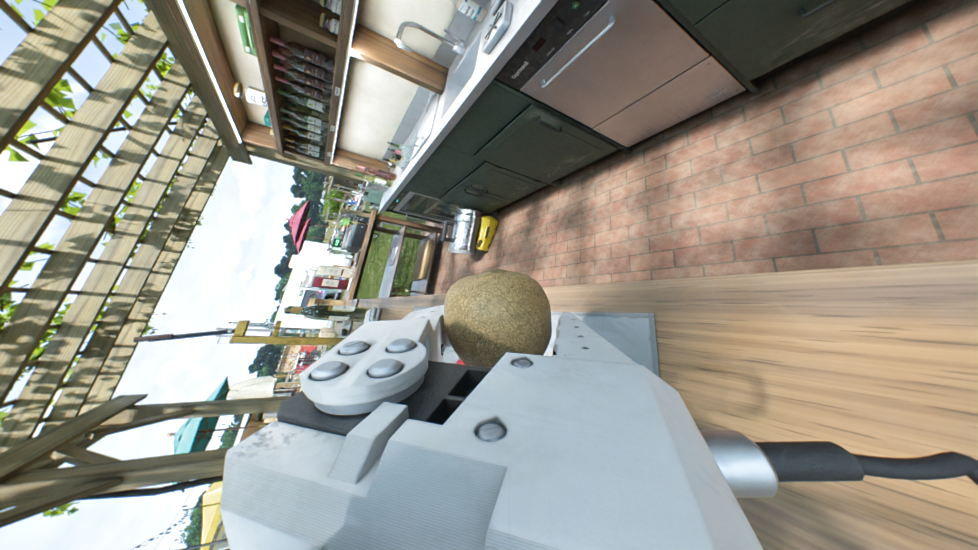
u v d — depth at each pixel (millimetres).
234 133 2143
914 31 816
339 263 15532
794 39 881
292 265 15091
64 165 1597
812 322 155
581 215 1732
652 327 225
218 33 1570
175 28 1862
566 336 88
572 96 1193
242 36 1404
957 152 705
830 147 897
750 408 167
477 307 92
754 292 179
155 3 1710
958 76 733
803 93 990
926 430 120
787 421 153
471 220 2420
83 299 2097
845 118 886
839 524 132
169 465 1774
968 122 703
